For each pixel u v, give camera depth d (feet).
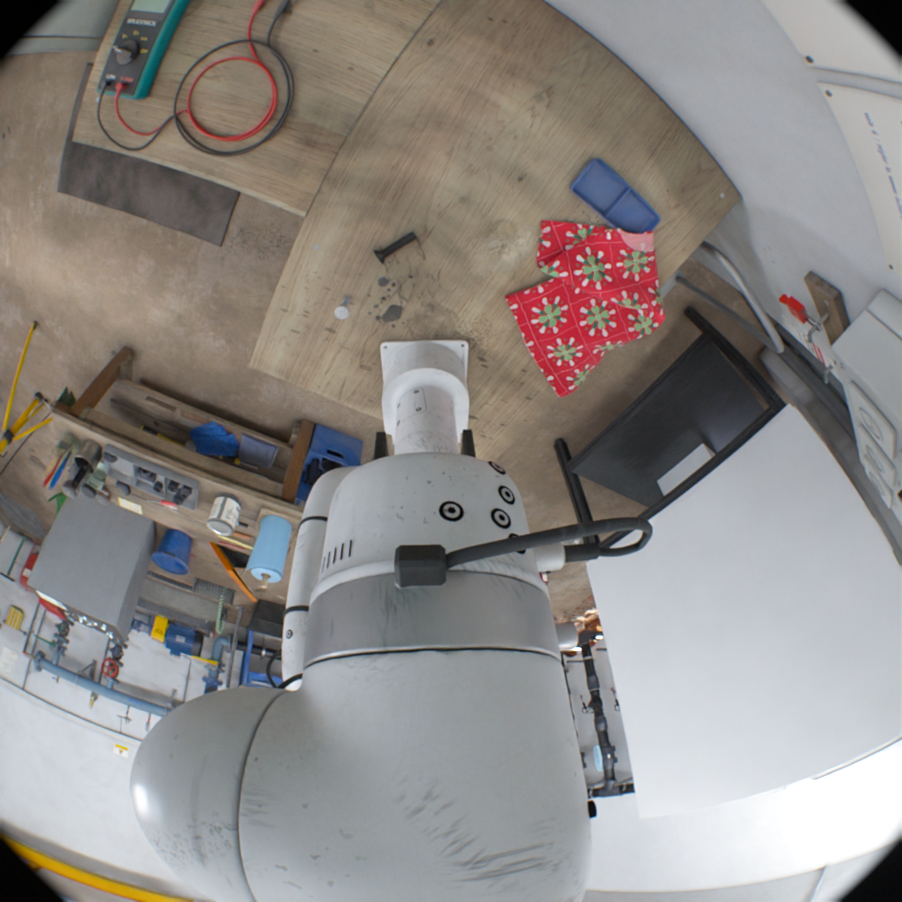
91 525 6.022
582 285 1.599
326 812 0.169
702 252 3.059
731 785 2.016
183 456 4.135
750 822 4.903
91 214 2.946
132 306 4.016
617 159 1.248
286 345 1.809
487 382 2.066
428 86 1.038
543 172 1.308
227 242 3.723
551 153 1.247
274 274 4.118
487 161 1.274
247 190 1.247
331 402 5.578
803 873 2.566
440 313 1.765
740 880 3.801
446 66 0.980
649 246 1.469
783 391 5.439
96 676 7.783
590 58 0.932
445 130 1.175
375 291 1.660
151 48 0.614
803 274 1.368
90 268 3.450
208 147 1.071
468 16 0.822
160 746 0.184
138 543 6.586
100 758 6.080
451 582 0.295
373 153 1.221
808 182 0.725
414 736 0.211
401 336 1.837
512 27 0.856
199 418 4.939
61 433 3.335
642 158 1.232
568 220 1.459
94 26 0.424
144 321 4.216
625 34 0.727
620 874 6.642
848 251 0.809
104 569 5.738
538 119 1.143
